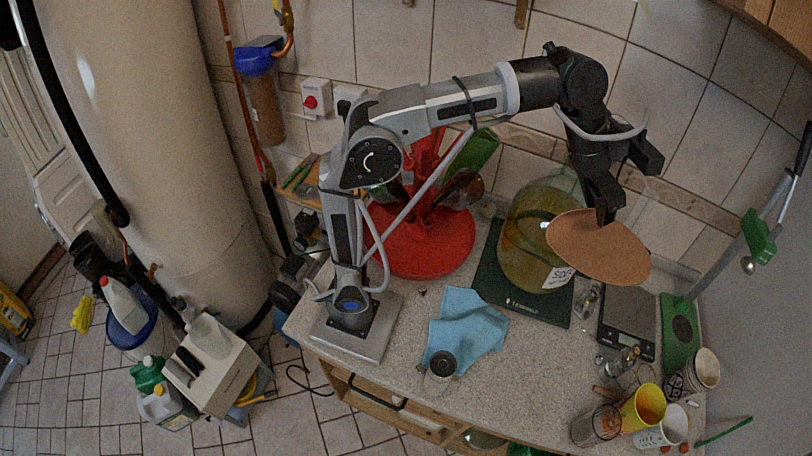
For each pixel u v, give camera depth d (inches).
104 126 24.72
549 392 21.68
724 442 14.08
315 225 45.63
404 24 26.58
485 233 32.74
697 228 24.31
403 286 28.58
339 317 24.48
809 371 8.03
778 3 5.46
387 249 31.11
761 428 10.67
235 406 45.43
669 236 26.71
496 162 31.94
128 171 29.24
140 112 27.02
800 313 10.80
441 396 22.02
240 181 49.85
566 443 18.74
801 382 8.47
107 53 21.09
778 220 13.75
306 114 38.98
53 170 42.07
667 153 22.25
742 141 17.15
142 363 42.40
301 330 25.45
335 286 21.41
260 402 48.63
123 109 25.30
